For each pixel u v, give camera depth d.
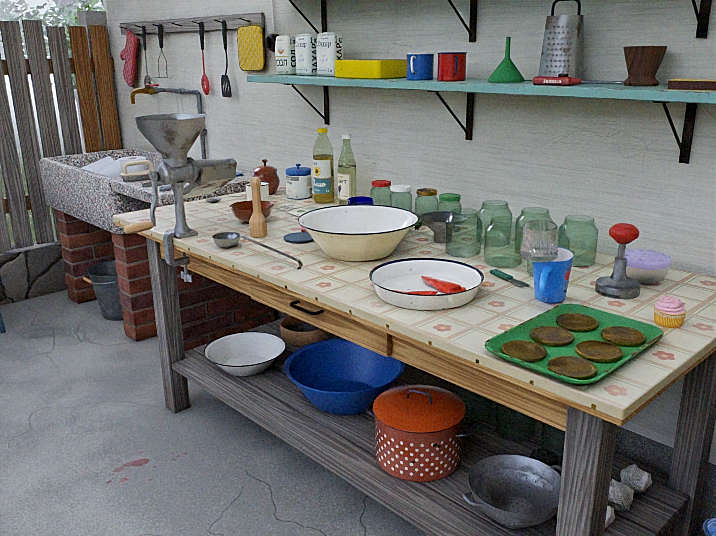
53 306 3.691
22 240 3.720
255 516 2.014
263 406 2.216
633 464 1.804
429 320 1.434
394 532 1.941
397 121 2.375
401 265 1.695
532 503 1.704
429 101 2.249
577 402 1.140
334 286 1.645
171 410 2.601
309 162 2.784
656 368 1.209
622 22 1.730
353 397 2.067
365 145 2.520
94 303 3.728
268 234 2.112
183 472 2.228
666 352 1.272
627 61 1.632
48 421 2.545
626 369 1.207
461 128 2.178
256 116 2.981
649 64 1.601
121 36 3.732
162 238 2.140
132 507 2.061
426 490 1.786
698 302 1.515
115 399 2.700
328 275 1.725
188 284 2.810
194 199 2.714
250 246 1.986
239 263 1.836
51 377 2.888
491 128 2.094
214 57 3.115
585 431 1.238
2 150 3.550
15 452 2.351
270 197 2.637
